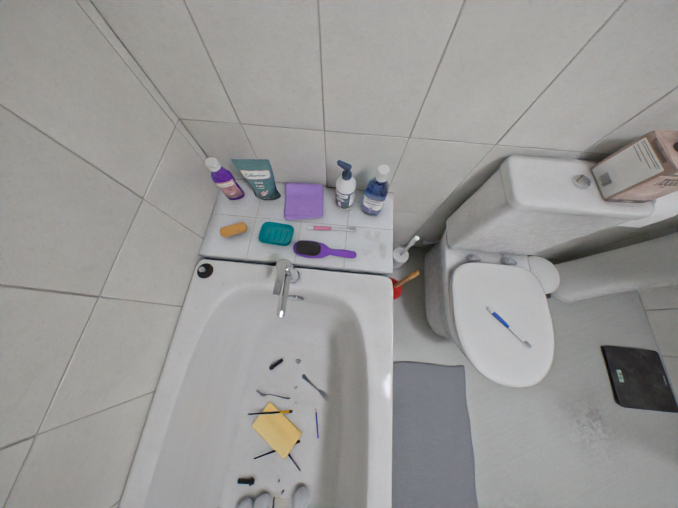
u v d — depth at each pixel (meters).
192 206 0.710
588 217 0.592
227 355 0.855
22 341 0.349
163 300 0.627
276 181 0.862
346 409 0.926
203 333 0.687
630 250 0.960
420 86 0.480
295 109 0.560
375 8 0.370
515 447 1.037
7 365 0.335
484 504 0.967
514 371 0.732
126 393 0.539
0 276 0.320
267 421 0.941
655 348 1.189
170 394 0.620
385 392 0.628
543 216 0.609
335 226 0.800
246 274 0.737
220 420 0.853
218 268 0.743
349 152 0.682
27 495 0.373
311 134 0.631
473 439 1.045
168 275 0.637
